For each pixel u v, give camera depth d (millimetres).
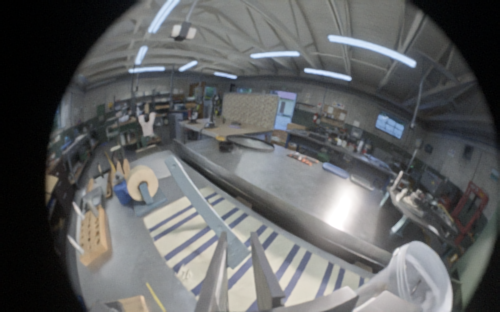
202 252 272
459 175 1051
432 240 372
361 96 3881
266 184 568
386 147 4153
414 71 1387
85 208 150
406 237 398
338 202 551
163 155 642
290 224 427
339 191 638
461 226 622
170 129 2957
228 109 2509
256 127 2089
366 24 1007
